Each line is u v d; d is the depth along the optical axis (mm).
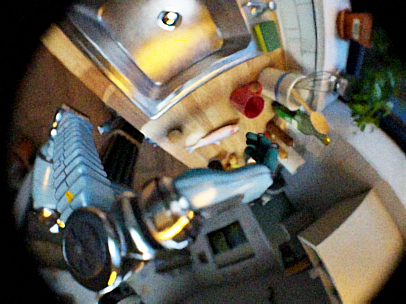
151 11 150
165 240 56
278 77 257
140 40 215
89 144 108
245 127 487
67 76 340
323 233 245
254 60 276
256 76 322
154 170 1671
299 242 574
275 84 270
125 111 252
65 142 71
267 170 87
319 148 405
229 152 574
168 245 58
